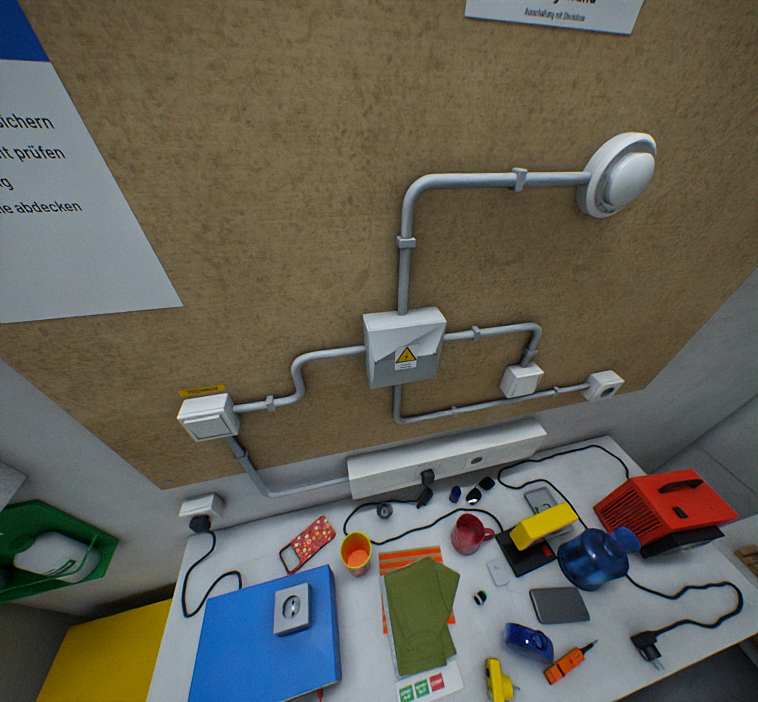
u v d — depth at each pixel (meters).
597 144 0.370
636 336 0.690
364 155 0.316
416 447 0.787
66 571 0.641
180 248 0.332
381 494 0.936
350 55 0.263
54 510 0.601
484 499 0.931
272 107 0.273
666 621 0.712
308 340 0.461
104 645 0.890
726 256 0.578
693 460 1.556
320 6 0.240
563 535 0.855
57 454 0.511
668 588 0.763
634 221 0.465
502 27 0.276
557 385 0.751
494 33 0.277
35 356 0.372
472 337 0.525
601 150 0.371
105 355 0.394
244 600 0.634
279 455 0.651
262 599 0.636
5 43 0.215
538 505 0.917
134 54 0.233
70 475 0.554
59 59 0.226
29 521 0.596
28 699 0.841
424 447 0.787
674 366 0.886
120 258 0.323
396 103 0.294
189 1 0.223
